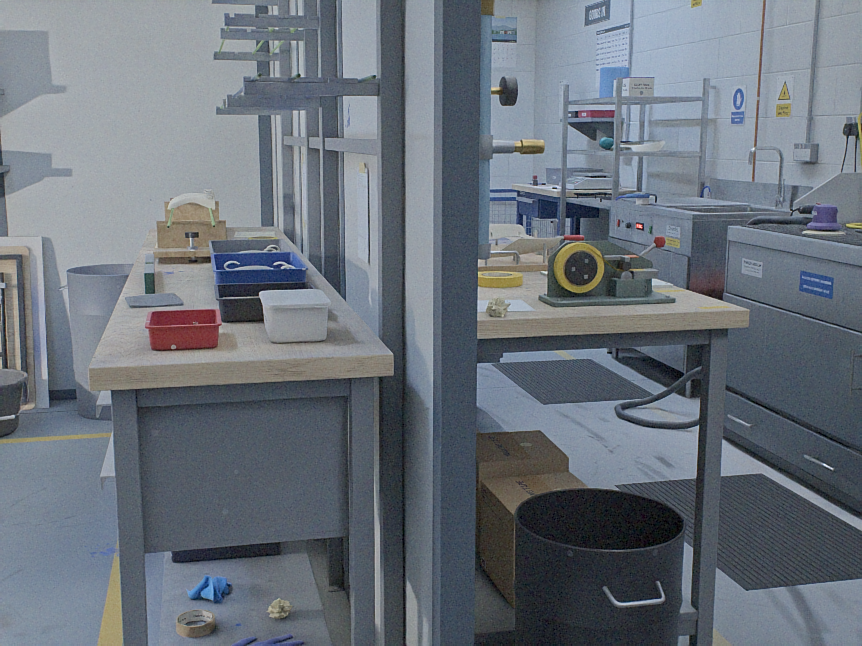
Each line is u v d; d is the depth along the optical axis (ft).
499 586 8.022
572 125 24.910
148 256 8.907
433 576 5.737
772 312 12.776
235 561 8.568
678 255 16.326
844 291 11.452
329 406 5.982
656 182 21.906
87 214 15.928
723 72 19.019
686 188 20.587
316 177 10.136
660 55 21.520
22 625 8.877
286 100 8.763
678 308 7.280
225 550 8.590
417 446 6.084
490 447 8.949
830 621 8.972
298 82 5.951
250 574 8.317
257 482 5.967
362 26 7.446
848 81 15.456
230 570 8.393
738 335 13.596
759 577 9.769
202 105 16.021
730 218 16.008
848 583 9.727
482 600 7.858
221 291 7.283
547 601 6.154
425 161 5.591
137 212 16.084
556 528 6.963
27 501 11.835
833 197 14.087
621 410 15.340
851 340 11.267
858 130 14.924
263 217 16.510
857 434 11.231
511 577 7.725
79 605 9.241
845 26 15.488
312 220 10.200
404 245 6.243
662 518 6.702
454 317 5.334
